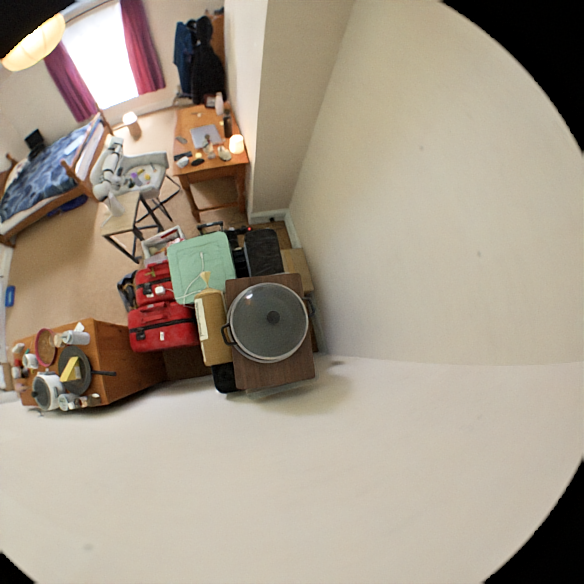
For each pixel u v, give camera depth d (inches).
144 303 47.06
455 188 14.50
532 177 4.61
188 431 22.24
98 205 78.68
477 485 3.62
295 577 3.19
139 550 4.25
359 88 19.89
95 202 78.95
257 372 26.23
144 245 58.38
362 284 40.23
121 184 51.76
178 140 52.56
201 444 18.26
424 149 16.14
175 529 6.43
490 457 4.53
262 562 4.28
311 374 26.58
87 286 71.52
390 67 12.04
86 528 4.46
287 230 80.68
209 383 57.29
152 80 67.59
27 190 56.26
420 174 18.67
